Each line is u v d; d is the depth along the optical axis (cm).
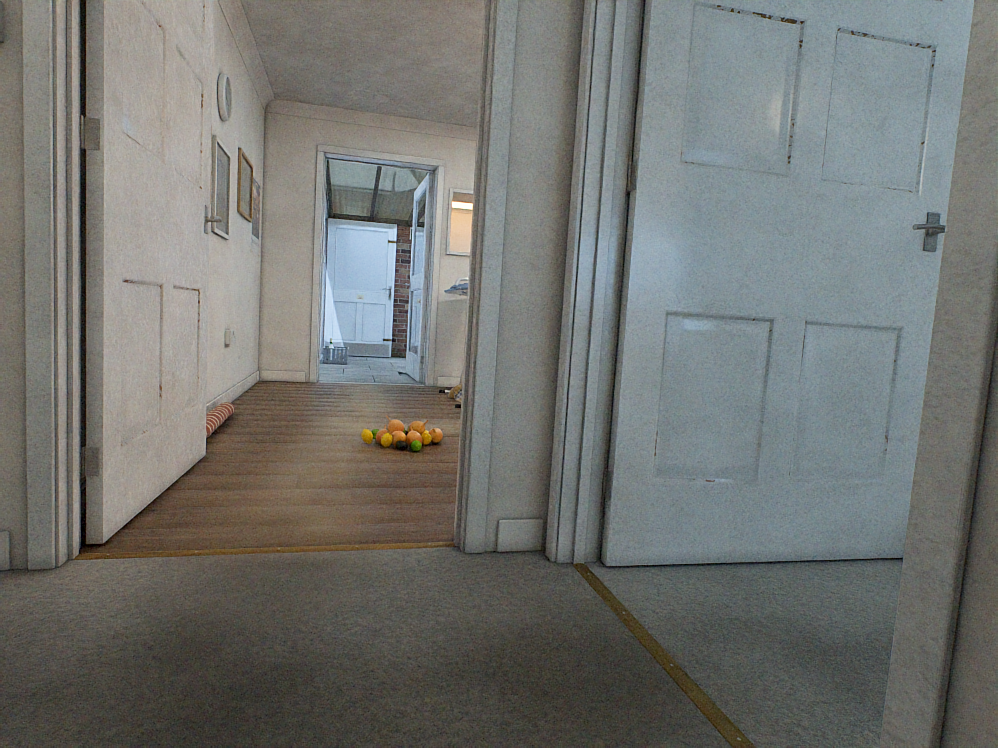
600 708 102.4
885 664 122.1
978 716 55.0
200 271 234.1
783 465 169.8
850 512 176.2
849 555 177.7
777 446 168.8
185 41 204.6
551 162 161.7
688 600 145.7
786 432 168.9
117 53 152.3
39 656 107.4
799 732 99.3
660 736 96.3
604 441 163.0
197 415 238.4
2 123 131.1
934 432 58.8
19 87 131.2
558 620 131.9
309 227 516.6
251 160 444.3
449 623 127.7
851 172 165.3
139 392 177.3
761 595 151.0
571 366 158.4
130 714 93.9
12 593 129.1
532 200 161.5
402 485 228.7
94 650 110.2
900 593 61.6
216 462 245.2
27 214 132.8
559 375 162.8
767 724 100.9
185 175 213.2
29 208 132.7
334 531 176.8
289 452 269.7
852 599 151.9
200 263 233.6
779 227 162.0
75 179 140.7
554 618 132.7
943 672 57.3
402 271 887.7
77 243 143.0
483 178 158.1
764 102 157.6
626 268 156.7
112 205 153.2
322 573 148.2
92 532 155.3
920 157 169.5
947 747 57.7
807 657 122.9
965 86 57.1
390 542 170.9
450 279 550.6
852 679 115.9
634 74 154.3
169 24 188.6
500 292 161.9
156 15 177.5
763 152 159.0
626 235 169.0
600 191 155.2
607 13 151.0
